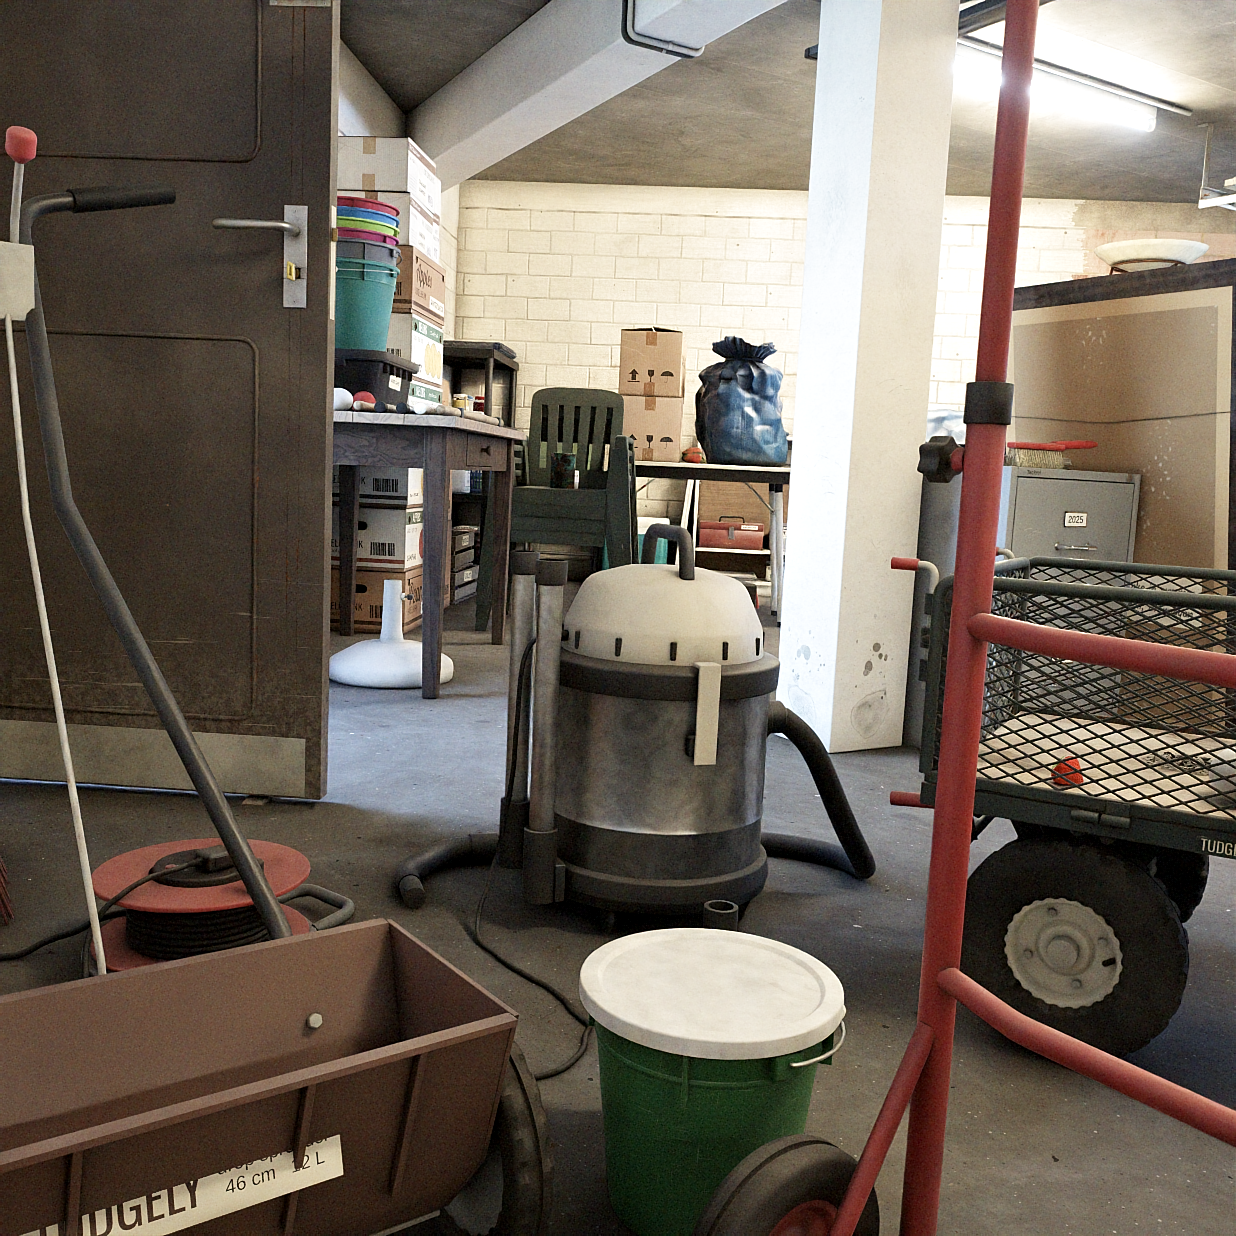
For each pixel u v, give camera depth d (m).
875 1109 1.247
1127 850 1.406
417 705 3.200
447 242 6.557
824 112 2.822
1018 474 2.713
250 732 2.219
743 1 3.314
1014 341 3.201
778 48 4.464
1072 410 3.082
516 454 4.986
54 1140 0.676
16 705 2.241
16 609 2.222
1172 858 1.657
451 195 6.589
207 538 2.179
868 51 2.688
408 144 4.261
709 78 4.839
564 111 4.414
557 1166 1.118
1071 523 2.825
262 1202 0.788
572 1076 1.285
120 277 2.132
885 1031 1.426
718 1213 0.821
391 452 3.230
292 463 2.151
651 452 5.175
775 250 6.689
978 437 0.812
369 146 4.273
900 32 2.683
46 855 1.895
